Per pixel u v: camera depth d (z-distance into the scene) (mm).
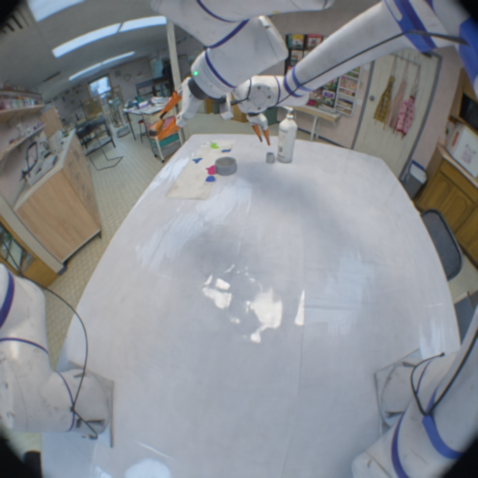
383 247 537
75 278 1265
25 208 763
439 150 1171
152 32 2214
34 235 911
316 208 672
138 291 477
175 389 314
